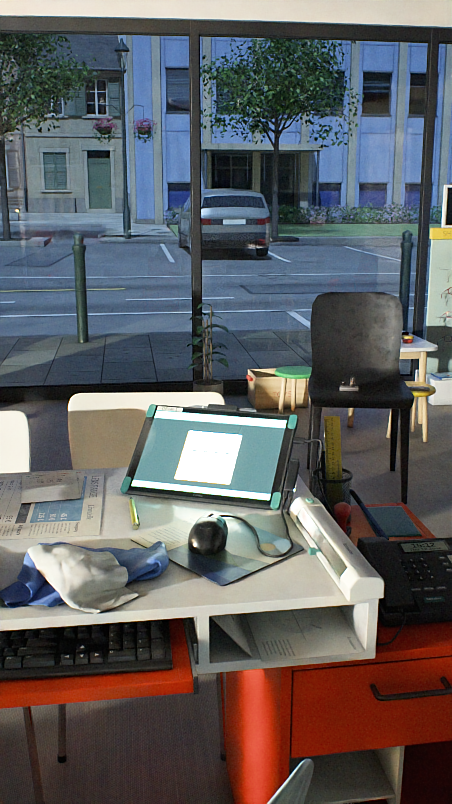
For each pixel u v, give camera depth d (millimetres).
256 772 1373
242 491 1404
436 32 4802
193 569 1157
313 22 4668
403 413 3290
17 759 1834
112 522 1330
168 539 1258
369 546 1312
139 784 1757
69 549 1132
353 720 1162
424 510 3298
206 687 2112
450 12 4740
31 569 1106
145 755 1851
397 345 3611
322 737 1161
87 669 1008
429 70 4865
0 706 973
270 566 1172
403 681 1157
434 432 4380
